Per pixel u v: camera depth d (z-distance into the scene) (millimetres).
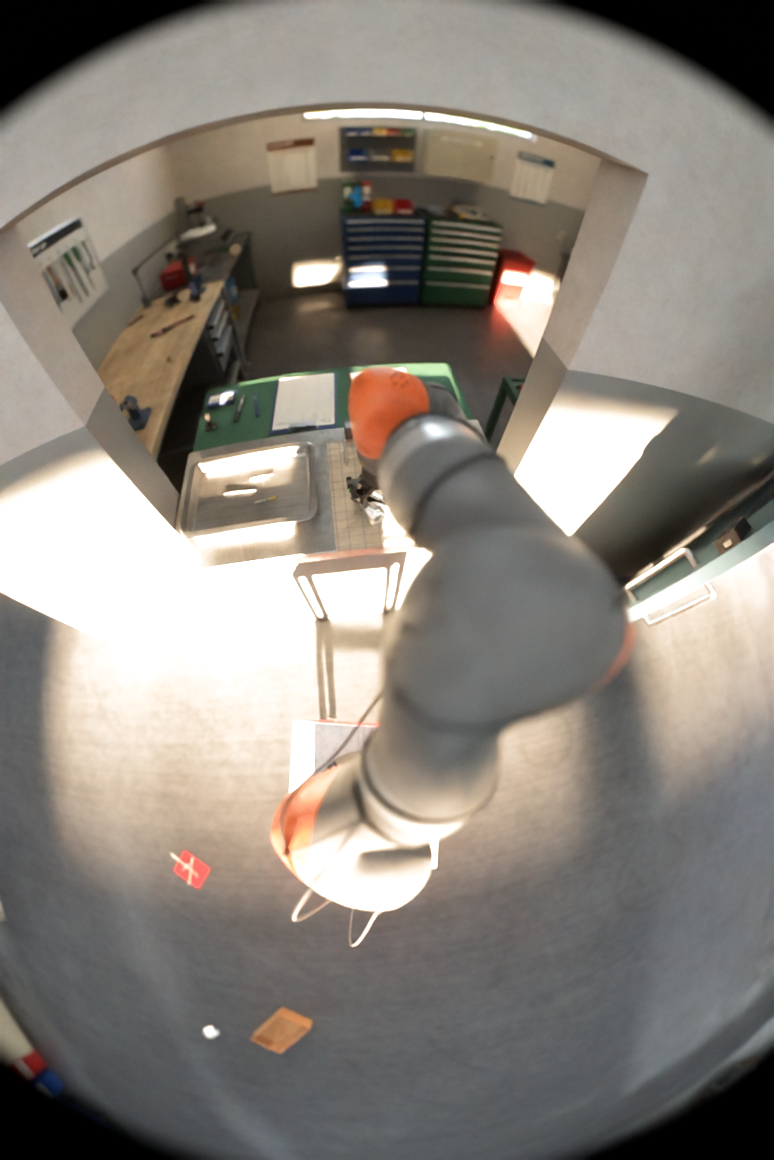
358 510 863
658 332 423
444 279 2622
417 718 216
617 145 134
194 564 802
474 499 308
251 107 114
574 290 429
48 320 304
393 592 1528
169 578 1082
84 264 929
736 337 378
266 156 1493
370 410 437
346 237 2146
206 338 1642
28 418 391
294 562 842
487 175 1730
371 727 828
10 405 348
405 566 1287
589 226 319
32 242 519
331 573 1251
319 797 367
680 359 471
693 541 1261
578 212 2075
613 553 1473
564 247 2546
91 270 1003
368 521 852
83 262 914
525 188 1920
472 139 1370
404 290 2722
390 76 97
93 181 636
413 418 369
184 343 1337
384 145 1545
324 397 1142
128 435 614
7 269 171
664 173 145
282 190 1880
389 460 359
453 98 123
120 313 1415
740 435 672
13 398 340
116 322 1400
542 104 110
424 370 1223
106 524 740
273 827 404
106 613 1268
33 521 635
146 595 1173
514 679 187
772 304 265
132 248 1305
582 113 106
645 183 175
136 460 654
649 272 315
